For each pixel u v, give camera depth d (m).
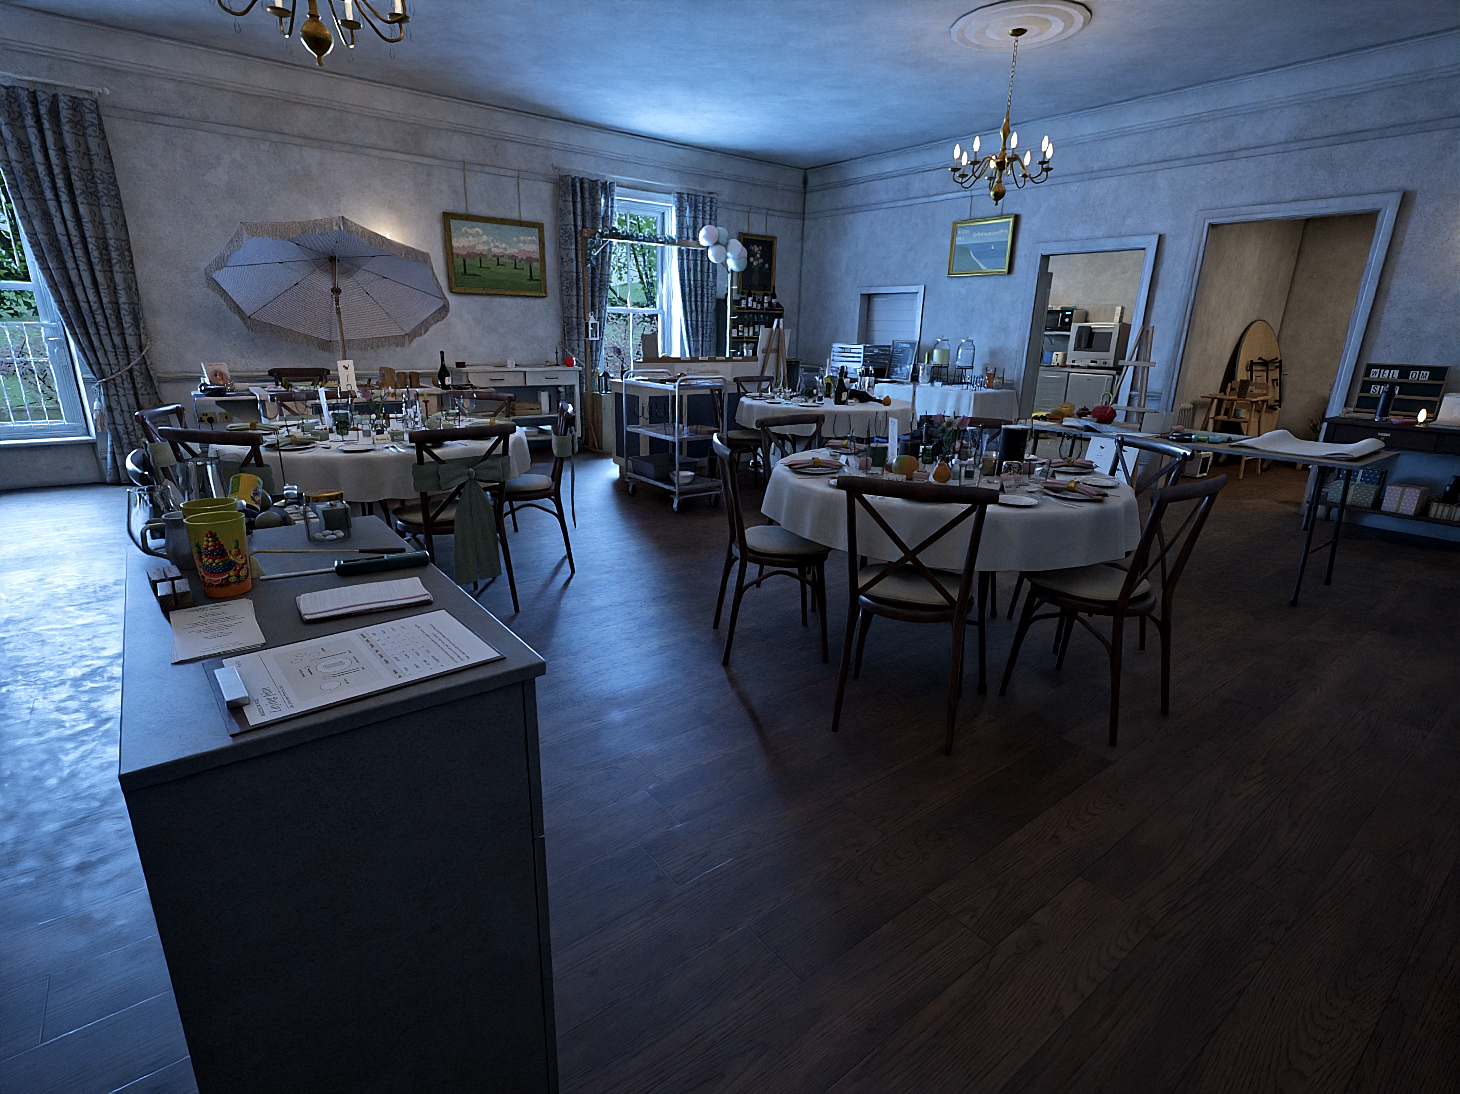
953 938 1.650
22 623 3.183
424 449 2.972
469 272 7.042
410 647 1.004
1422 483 5.169
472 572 3.193
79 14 4.887
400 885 0.944
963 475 2.946
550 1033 1.173
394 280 5.715
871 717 2.578
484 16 4.720
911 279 8.252
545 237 7.431
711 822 2.013
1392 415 5.150
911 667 2.969
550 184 7.332
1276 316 8.007
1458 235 4.839
